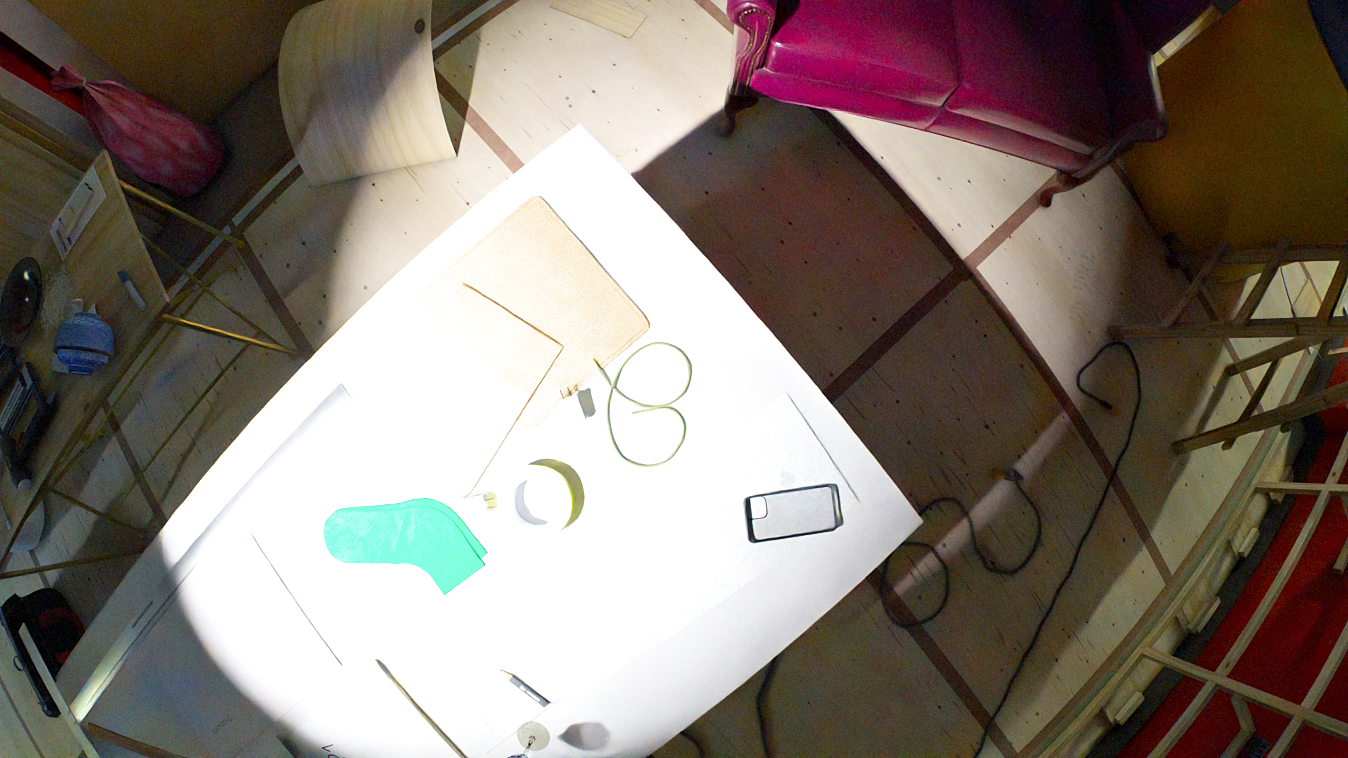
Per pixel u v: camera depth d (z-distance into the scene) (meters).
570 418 0.881
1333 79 0.749
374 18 1.414
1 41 0.844
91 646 0.883
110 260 0.980
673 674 0.888
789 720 1.629
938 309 1.681
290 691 0.878
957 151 1.705
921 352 1.675
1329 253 0.991
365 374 0.908
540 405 0.902
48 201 1.206
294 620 0.884
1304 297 1.684
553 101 1.708
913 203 1.695
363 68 1.443
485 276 0.911
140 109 1.291
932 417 1.667
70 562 1.282
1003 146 1.433
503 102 1.708
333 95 1.468
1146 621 1.636
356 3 1.434
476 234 0.918
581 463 0.902
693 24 1.722
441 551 0.891
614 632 0.888
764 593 0.894
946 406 1.669
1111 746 1.556
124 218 0.984
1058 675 1.631
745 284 1.683
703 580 0.891
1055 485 1.659
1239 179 1.234
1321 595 1.174
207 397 1.668
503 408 0.898
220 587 0.885
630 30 1.717
